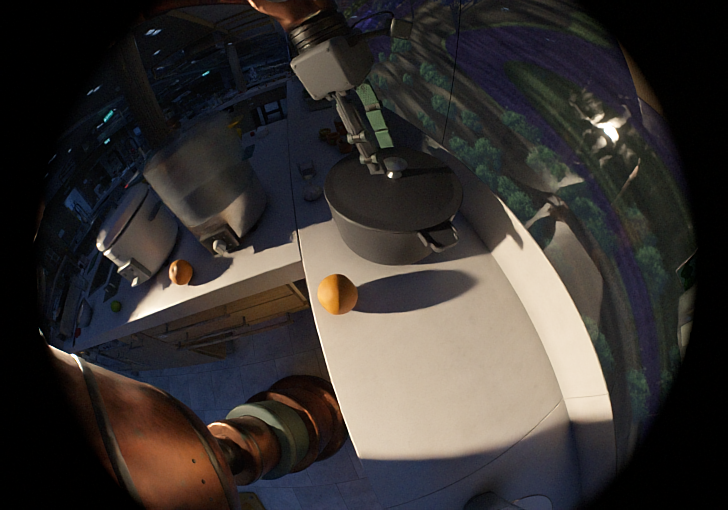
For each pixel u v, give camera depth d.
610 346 0.127
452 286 0.371
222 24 1.211
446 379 0.281
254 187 0.434
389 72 0.500
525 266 0.311
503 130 0.256
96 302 0.357
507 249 0.351
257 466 0.275
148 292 0.389
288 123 0.930
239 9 0.969
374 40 0.461
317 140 0.743
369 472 0.202
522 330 0.307
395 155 0.386
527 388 0.245
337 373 0.299
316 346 1.173
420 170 0.351
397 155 0.386
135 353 0.563
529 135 0.210
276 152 0.722
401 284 0.381
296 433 0.481
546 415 0.203
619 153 0.079
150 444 0.067
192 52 1.301
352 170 0.361
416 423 0.246
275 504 0.541
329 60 0.126
